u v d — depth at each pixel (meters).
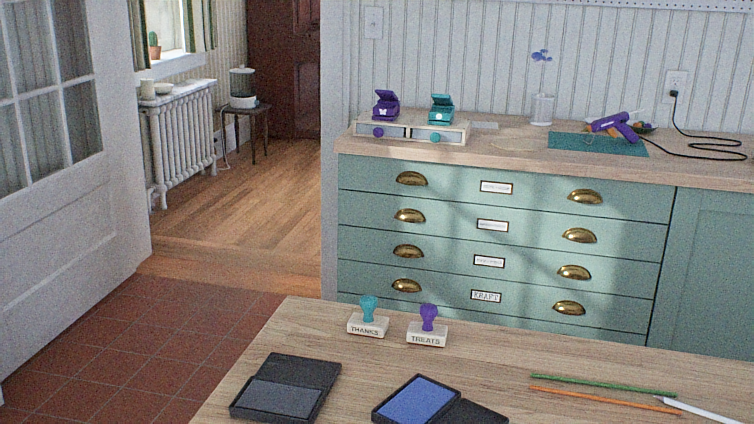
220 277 3.200
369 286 2.321
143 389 2.391
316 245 3.569
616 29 2.362
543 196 2.071
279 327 1.090
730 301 2.057
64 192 2.626
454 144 2.121
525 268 2.166
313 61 5.108
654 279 2.080
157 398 2.346
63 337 2.686
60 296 2.665
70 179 2.654
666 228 2.018
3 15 2.234
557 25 2.402
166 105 3.873
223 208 4.020
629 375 0.995
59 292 2.657
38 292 2.534
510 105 2.537
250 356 1.011
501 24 2.444
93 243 2.860
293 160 4.942
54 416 2.245
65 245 2.677
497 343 1.065
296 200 4.180
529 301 2.202
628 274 2.094
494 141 2.151
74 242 2.732
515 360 1.022
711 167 1.979
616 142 2.203
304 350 1.030
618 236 2.060
